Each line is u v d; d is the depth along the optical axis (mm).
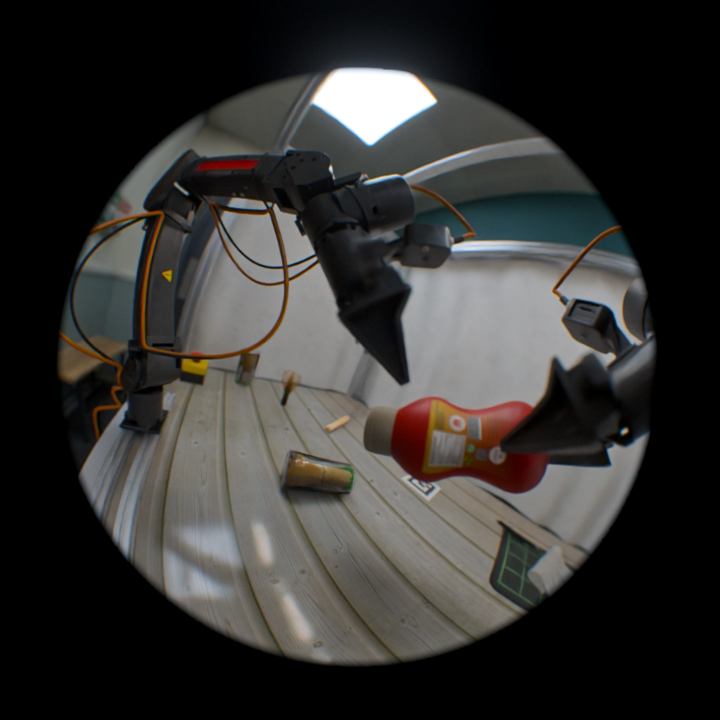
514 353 472
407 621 92
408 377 158
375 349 155
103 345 593
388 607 110
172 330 196
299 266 620
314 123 646
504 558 183
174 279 186
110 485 79
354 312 130
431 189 1028
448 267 723
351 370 948
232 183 141
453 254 678
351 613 98
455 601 116
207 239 1070
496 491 420
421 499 338
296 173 122
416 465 143
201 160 122
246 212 195
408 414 165
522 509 340
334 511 246
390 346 154
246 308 572
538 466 100
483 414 150
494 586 129
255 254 525
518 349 465
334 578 138
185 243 916
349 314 130
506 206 746
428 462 140
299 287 654
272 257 559
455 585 142
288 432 416
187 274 1077
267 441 349
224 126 570
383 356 156
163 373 180
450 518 293
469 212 960
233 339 579
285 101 443
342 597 116
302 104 188
